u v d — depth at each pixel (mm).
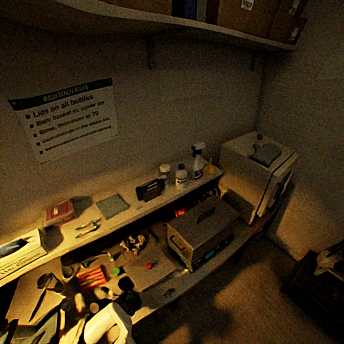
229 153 1074
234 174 1102
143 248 1037
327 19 940
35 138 608
